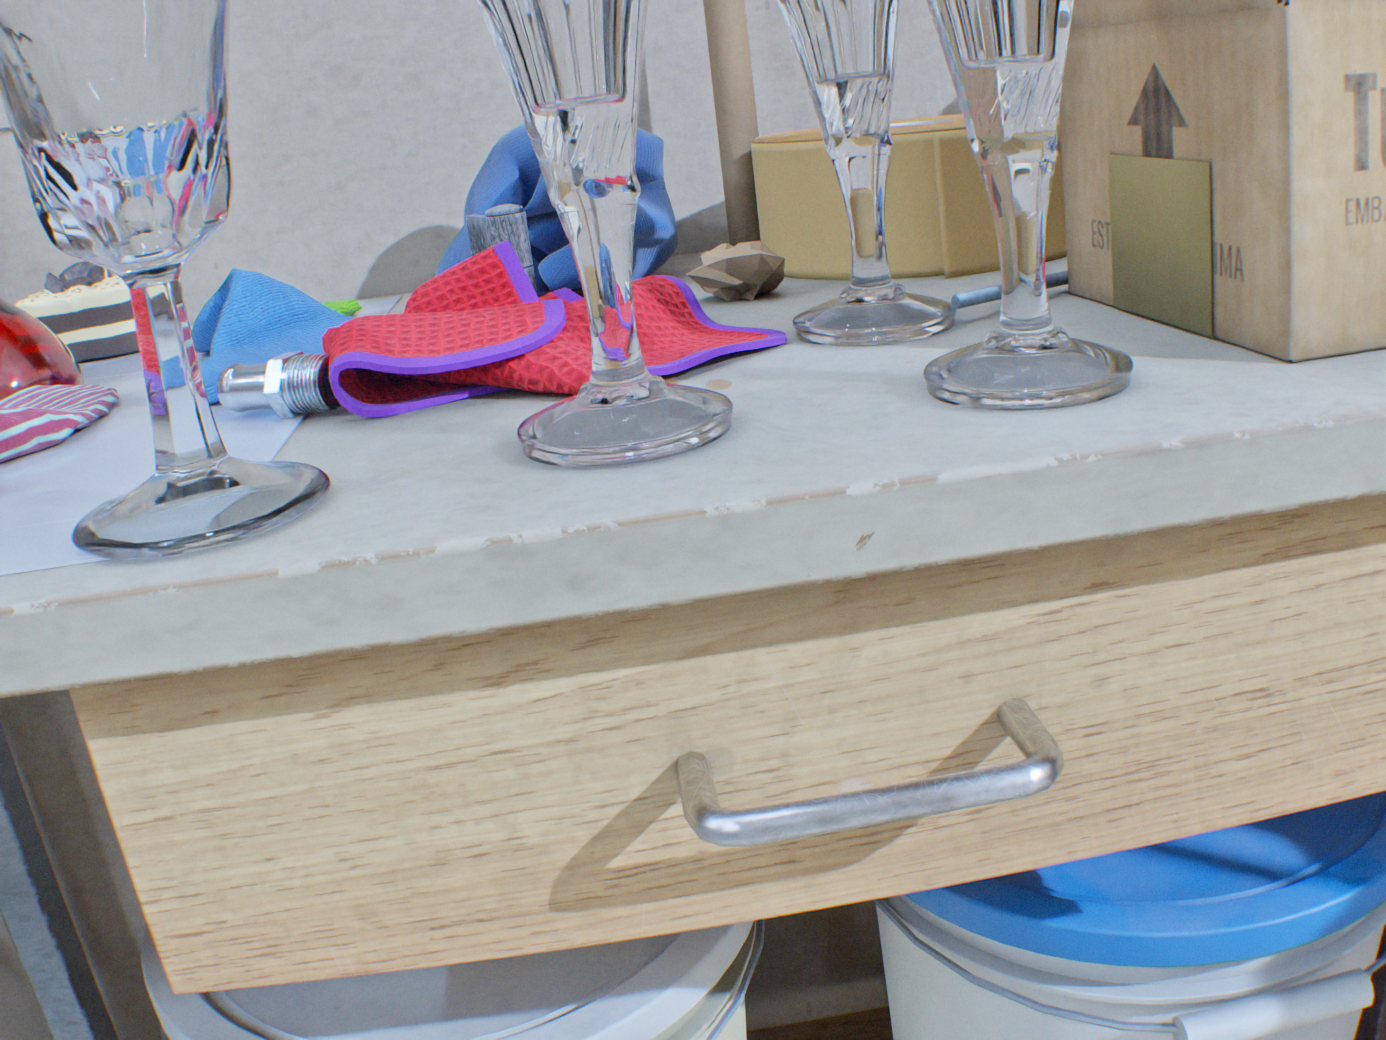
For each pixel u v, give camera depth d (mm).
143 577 299
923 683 355
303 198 760
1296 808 385
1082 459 307
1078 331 441
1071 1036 535
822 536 306
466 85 750
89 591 294
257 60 731
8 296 757
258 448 411
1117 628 356
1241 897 509
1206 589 356
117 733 334
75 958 844
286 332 581
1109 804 375
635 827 360
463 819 353
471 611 302
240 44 727
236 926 357
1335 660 369
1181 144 403
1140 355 397
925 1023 609
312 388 437
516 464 356
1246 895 510
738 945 540
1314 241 355
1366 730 379
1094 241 479
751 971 555
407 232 774
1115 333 431
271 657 301
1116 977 512
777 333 481
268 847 350
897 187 580
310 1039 493
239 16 722
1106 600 353
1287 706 372
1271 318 371
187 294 770
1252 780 379
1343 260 358
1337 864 508
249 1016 510
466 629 304
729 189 716
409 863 356
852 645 349
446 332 446
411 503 332
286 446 413
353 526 319
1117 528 313
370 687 338
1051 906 515
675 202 785
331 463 383
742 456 337
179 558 310
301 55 733
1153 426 321
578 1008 501
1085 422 331
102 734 334
